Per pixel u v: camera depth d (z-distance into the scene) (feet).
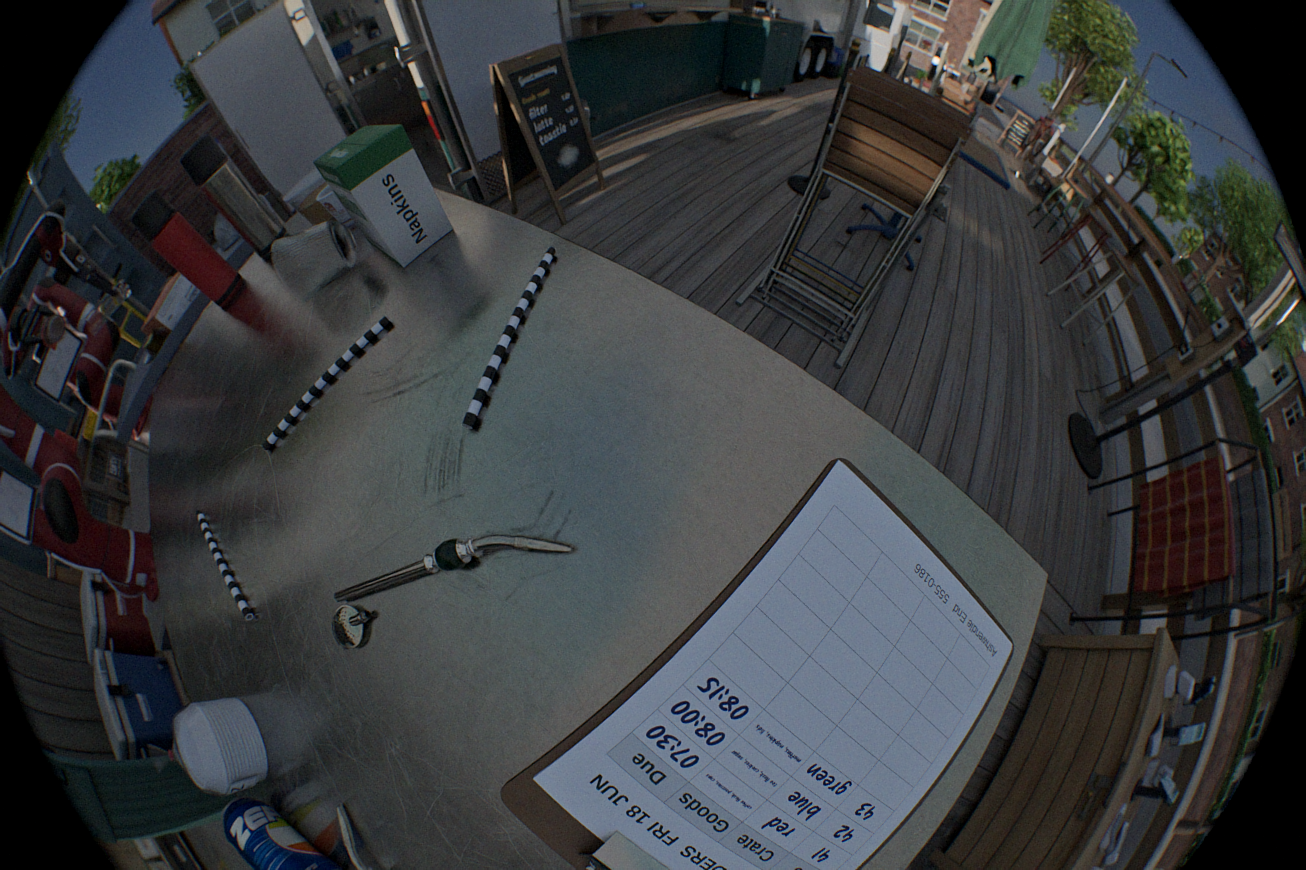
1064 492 3.308
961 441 3.671
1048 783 1.136
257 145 3.294
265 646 0.504
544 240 0.960
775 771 0.451
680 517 0.648
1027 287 5.101
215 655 0.459
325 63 3.299
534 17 3.115
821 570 0.589
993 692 0.455
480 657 0.548
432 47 2.593
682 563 0.616
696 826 0.413
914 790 0.394
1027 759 1.624
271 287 1.034
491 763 0.467
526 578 0.606
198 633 0.472
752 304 4.458
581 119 4.352
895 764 0.427
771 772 0.450
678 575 0.608
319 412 0.753
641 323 0.821
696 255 4.842
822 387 0.750
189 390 0.844
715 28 6.020
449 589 0.595
